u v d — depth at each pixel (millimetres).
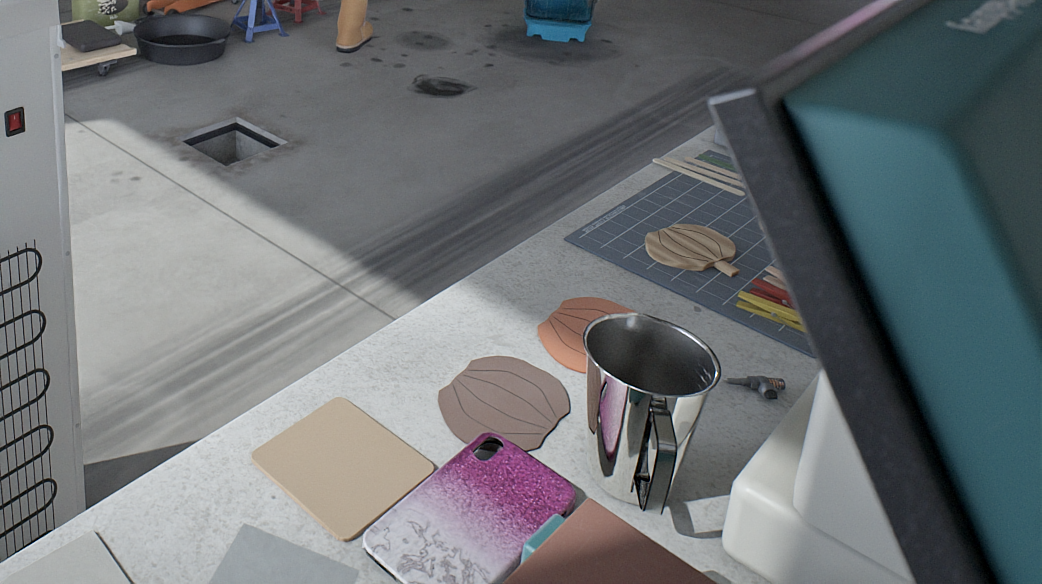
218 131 3003
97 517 650
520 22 4026
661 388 695
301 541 632
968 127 197
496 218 2451
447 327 855
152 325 2011
